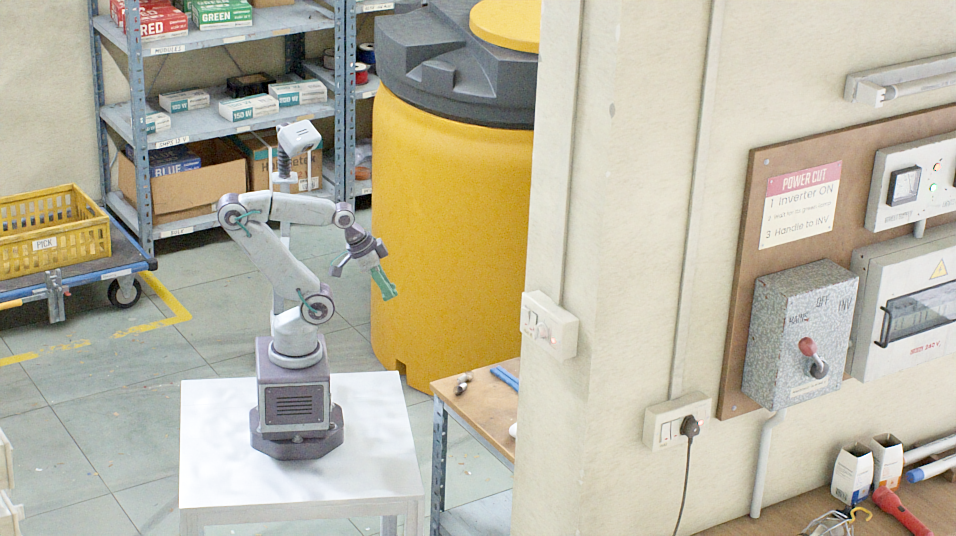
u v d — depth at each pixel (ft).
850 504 11.424
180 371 17.853
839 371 10.590
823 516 10.910
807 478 11.526
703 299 10.153
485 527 12.817
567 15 9.274
